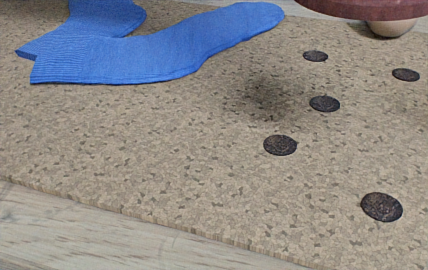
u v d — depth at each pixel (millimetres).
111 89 331
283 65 359
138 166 259
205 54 364
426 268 199
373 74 346
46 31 418
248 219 224
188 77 345
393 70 348
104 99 319
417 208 230
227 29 399
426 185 244
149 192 241
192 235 223
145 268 207
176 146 274
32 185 248
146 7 467
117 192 241
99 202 235
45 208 239
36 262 210
